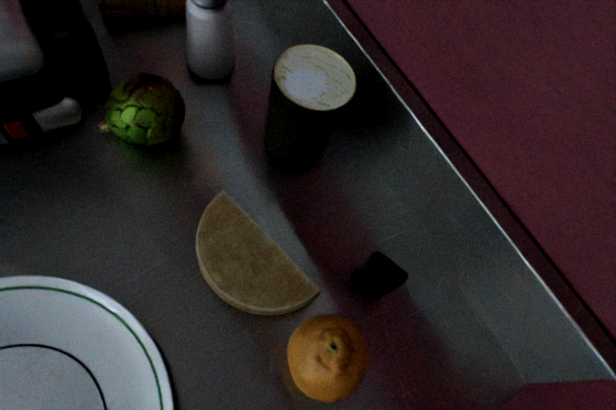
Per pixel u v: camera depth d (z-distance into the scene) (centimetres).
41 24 36.1
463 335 40.1
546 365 36.1
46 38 36.0
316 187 44.0
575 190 29.5
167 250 38.2
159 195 40.3
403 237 43.4
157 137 38.8
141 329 32.7
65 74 39.7
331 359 29.4
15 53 30.0
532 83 28.9
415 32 36.1
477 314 41.3
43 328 32.8
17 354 32.0
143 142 39.5
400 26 37.3
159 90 37.3
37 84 37.0
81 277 35.8
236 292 35.0
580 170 28.5
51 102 37.3
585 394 36.7
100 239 37.5
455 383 38.0
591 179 28.1
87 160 40.4
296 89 35.5
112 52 46.4
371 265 36.0
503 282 36.4
